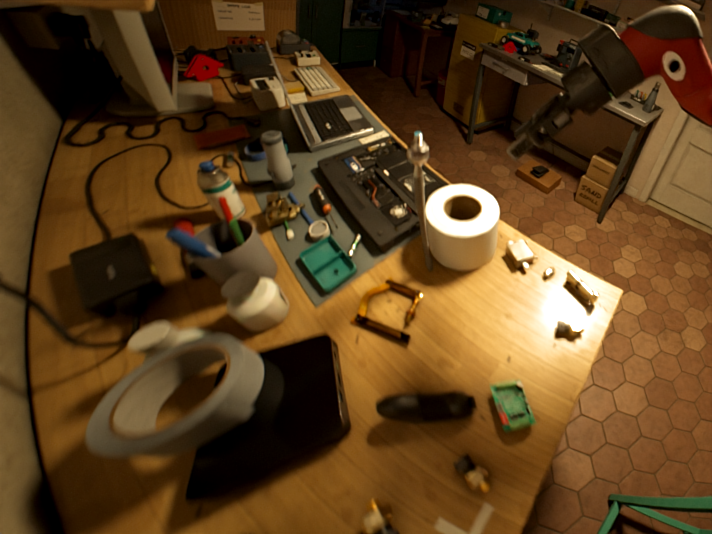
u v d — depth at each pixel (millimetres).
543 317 421
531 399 277
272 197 162
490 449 177
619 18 1920
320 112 382
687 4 1702
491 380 270
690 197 2494
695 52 387
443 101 2112
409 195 433
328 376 104
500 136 2252
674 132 2204
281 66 355
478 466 148
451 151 1711
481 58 1649
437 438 149
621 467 592
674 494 532
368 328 200
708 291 1760
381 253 309
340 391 105
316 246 206
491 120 2096
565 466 522
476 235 395
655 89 1770
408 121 1664
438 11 2164
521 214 1599
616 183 1779
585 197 1974
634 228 2054
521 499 136
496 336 339
